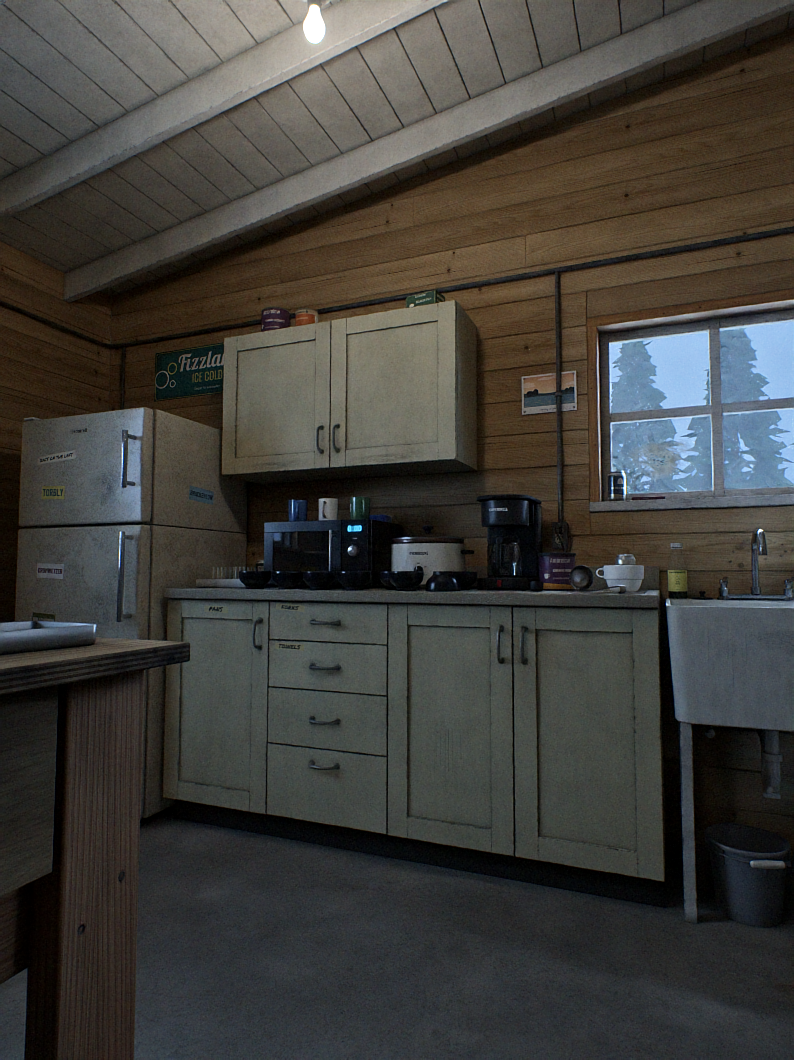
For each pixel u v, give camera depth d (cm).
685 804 183.1
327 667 223.2
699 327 252.2
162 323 343.7
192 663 250.9
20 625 65.8
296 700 231.6
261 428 280.7
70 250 312.2
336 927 178.3
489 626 206.6
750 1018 142.1
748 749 229.0
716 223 243.3
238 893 197.1
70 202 278.9
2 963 53.3
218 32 209.1
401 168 285.1
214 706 245.8
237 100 219.7
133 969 61.3
